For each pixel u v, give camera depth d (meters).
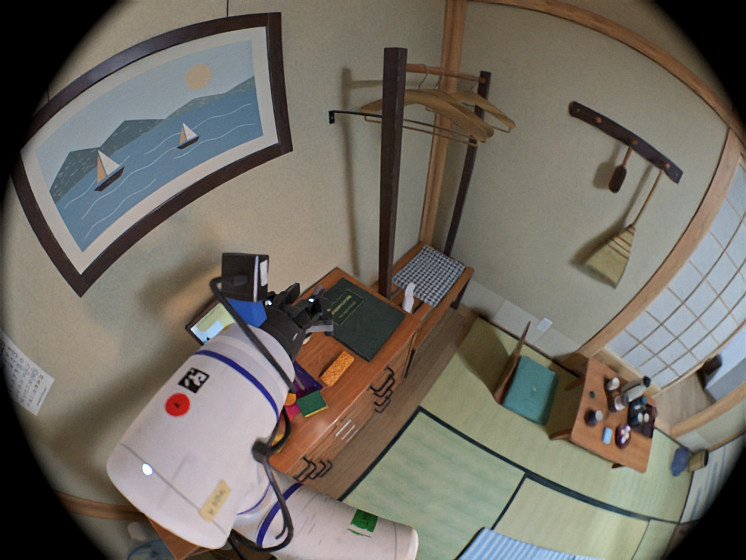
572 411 1.257
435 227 1.589
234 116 0.383
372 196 1.002
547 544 0.638
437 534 0.826
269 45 0.313
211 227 0.501
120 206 0.262
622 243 0.767
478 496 0.971
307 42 0.383
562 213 0.976
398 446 1.198
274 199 0.626
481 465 1.101
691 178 0.354
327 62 0.469
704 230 0.385
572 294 1.177
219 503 0.080
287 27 0.315
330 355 0.778
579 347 1.320
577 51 0.428
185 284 0.500
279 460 0.540
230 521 0.081
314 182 0.714
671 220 0.537
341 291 0.932
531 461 1.075
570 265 1.097
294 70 0.422
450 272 1.482
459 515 0.900
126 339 0.371
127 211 0.282
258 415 0.150
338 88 0.558
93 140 0.139
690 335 0.626
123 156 0.220
